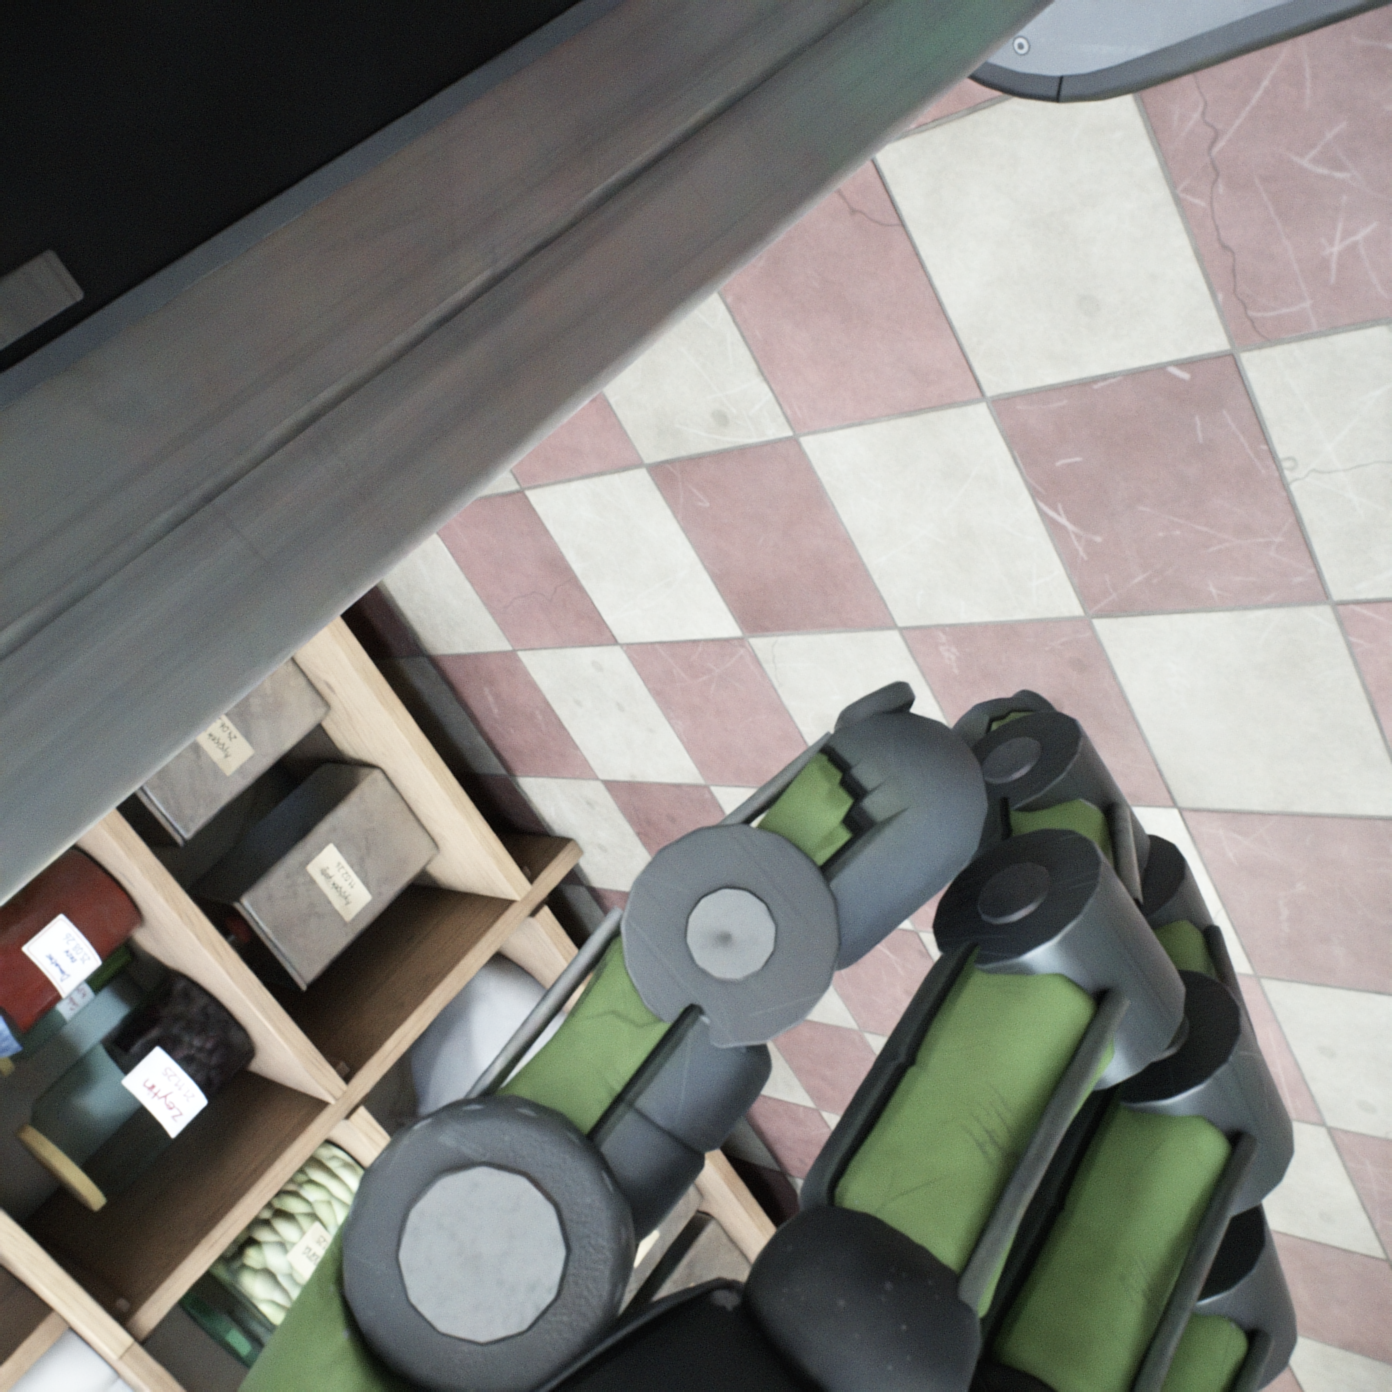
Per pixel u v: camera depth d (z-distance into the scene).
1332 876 1.251
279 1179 1.781
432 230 0.376
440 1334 0.119
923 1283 0.116
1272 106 0.882
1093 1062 0.129
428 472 0.374
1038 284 1.055
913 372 1.173
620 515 1.523
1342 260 0.915
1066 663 1.278
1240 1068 0.144
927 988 0.135
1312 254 0.924
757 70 0.448
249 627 0.344
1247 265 0.953
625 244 0.415
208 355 0.338
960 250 1.075
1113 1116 0.144
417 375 0.373
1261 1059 0.149
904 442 1.227
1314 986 1.352
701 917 0.127
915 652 1.387
